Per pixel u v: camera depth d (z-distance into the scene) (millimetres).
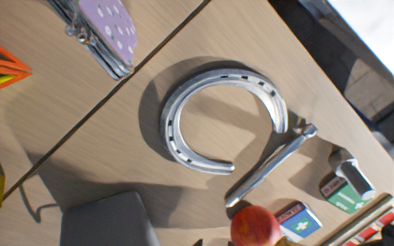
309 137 445
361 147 511
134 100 367
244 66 379
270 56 380
